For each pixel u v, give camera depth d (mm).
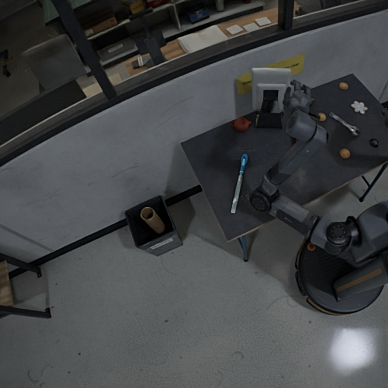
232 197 1496
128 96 1334
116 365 1909
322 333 1818
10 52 3826
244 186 1511
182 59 1346
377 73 1934
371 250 1049
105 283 2176
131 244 2279
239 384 1760
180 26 3045
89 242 2332
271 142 1594
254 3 3174
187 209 2333
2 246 1857
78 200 1815
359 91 1662
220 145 1630
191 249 2198
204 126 1724
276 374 1753
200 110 1592
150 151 1716
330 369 1707
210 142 1648
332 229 1138
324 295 1686
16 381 1918
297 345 1813
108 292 2144
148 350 1933
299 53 1488
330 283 1704
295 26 1356
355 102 1623
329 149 1529
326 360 1737
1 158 1277
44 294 2198
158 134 1620
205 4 3220
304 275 1756
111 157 1615
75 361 1948
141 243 1954
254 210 1452
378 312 1804
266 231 2173
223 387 1765
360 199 2132
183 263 2163
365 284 1219
